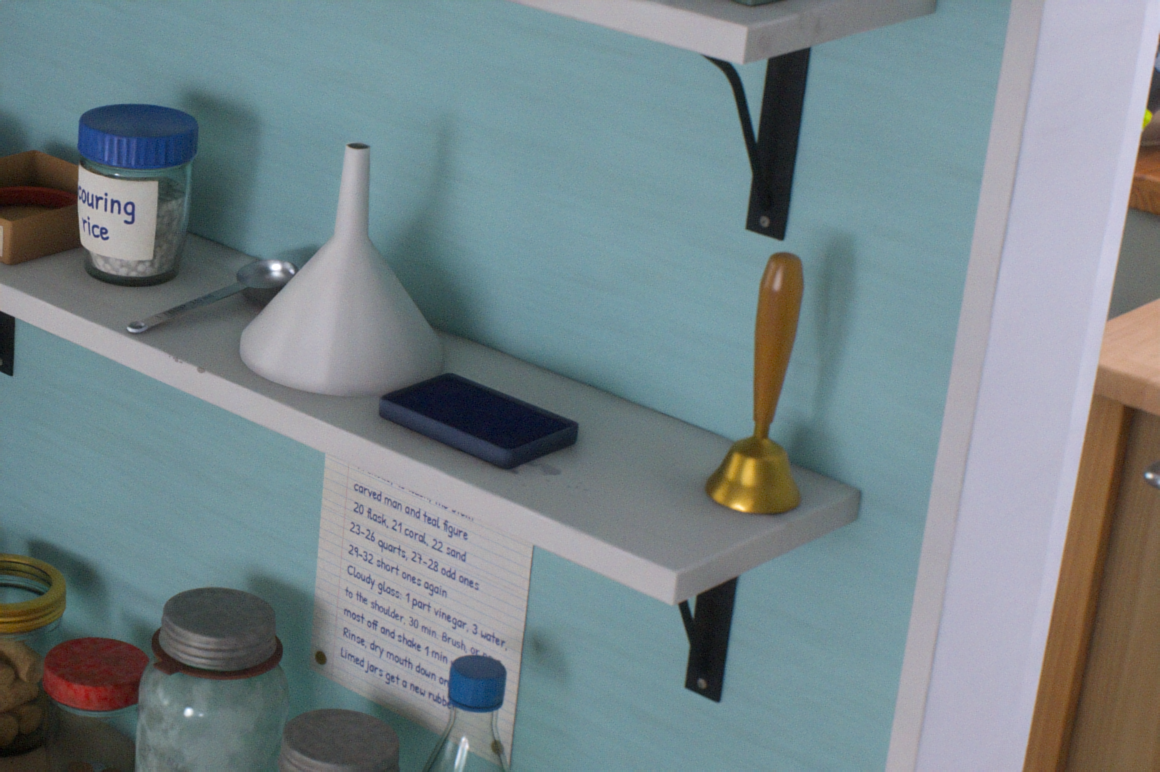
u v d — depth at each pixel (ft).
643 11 4.376
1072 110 4.618
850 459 4.928
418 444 5.033
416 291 5.611
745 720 5.233
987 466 4.797
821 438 4.963
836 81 4.776
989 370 4.695
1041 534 5.022
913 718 4.936
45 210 6.140
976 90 4.582
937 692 4.929
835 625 5.032
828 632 5.047
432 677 5.815
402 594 5.826
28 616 6.328
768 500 4.802
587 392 5.292
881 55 4.699
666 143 5.070
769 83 4.864
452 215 5.494
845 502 4.893
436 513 5.700
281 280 5.702
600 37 5.127
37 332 6.536
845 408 4.911
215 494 6.198
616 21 4.419
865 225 4.797
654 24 4.366
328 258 5.300
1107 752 9.263
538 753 5.646
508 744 5.695
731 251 5.017
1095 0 4.557
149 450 6.332
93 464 6.491
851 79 4.753
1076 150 4.670
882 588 4.938
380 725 5.750
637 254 5.176
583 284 5.287
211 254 5.933
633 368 5.243
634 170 5.138
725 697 5.256
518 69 5.288
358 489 5.853
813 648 5.079
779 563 5.093
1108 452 8.934
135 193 5.628
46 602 6.350
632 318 5.218
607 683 5.467
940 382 4.757
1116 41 4.650
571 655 5.520
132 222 5.652
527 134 5.307
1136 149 5.211
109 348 5.516
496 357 5.442
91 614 6.622
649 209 5.132
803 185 4.872
